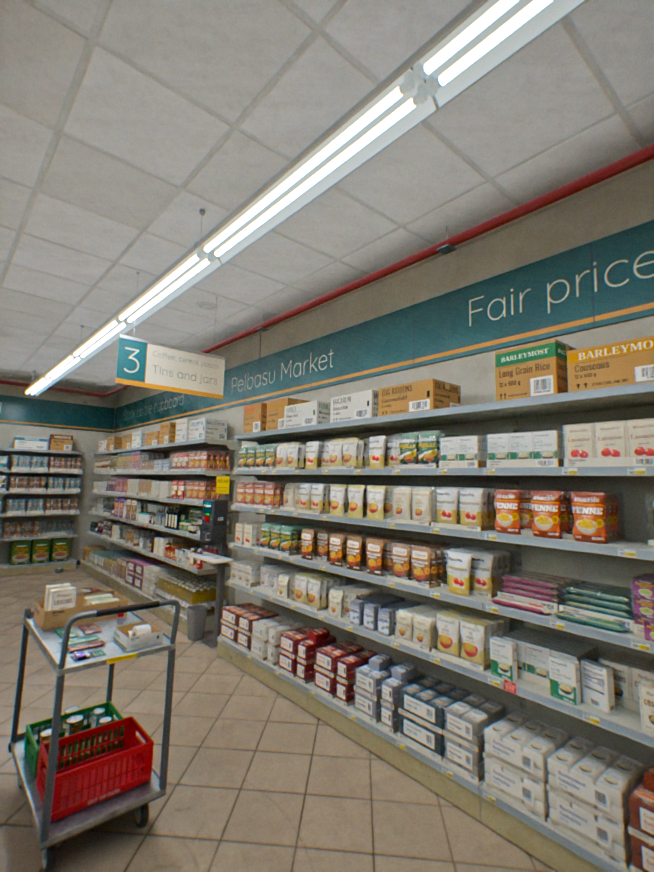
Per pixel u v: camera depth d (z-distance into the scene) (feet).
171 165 7.874
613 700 6.377
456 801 7.433
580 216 8.434
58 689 5.990
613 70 5.950
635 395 6.423
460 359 10.072
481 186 8.230
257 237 7.955
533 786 6.610
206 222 9.558
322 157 6.008
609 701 6.335
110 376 24.302
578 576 7.711
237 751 8.778
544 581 7.363
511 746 6.882
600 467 6.453
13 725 7.878
